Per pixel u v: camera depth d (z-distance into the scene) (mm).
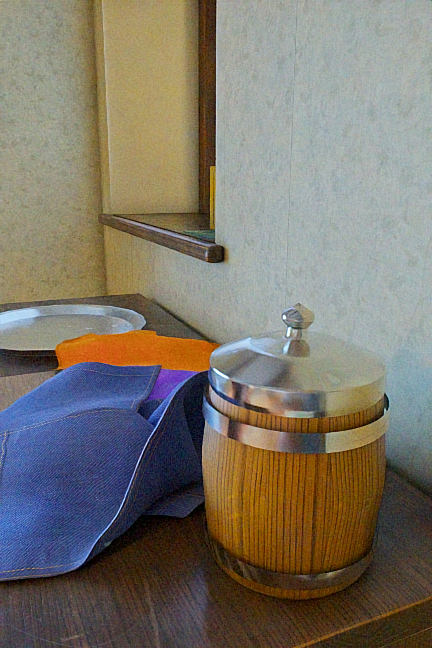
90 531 370
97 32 1380
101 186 1516
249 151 689
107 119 1376
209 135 1443
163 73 1402
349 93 499
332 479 292
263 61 635
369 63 471
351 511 302
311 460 289
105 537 343
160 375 599
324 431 287
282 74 600
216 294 834
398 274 463
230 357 319
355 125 496
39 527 364
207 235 891
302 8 554
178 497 405
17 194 1438
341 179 522
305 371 293
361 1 472
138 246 1221
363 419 296
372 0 460
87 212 1519
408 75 431
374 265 490
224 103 742
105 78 1351
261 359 305
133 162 1427
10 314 925
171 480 390
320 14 527
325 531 300
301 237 597
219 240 803
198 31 1413
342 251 532
